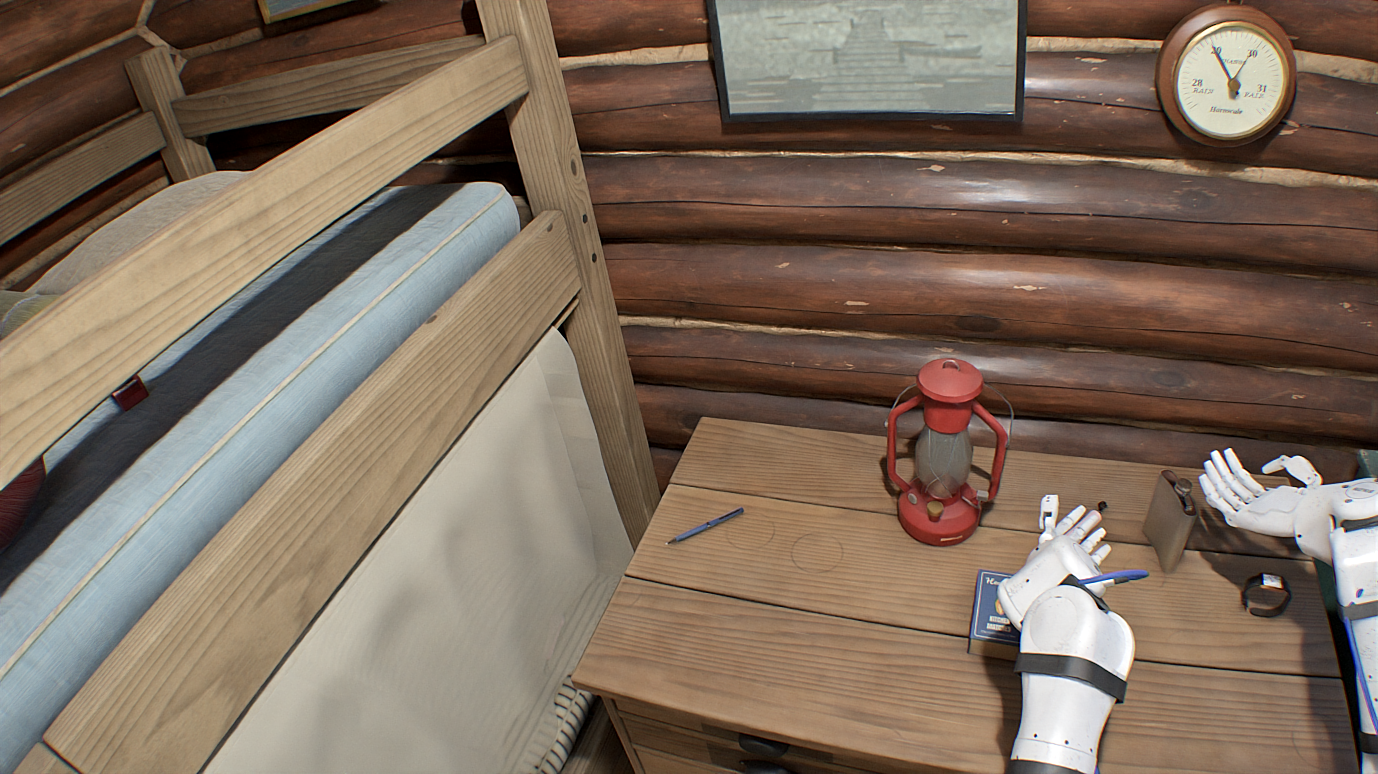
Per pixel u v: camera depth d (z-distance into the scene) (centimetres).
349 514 77.2
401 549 170.2
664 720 104.9
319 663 150.8
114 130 125.2
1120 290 102.8
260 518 66.3
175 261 56.0
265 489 69.3
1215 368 106.1
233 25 130.3
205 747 59.8
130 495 61.4
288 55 129.0
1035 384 116.7
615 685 99.6
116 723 51.3
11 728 46.3
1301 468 75.4
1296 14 70.9
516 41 97.8
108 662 53.4
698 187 118.1
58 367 47.1
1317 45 73.2
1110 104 87.5
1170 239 94.4
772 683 96.1
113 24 127.6
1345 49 71.6
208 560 62.1
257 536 65.8
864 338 128.3
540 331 110.6
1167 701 81.9
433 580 159.1
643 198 122.0
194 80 140.7
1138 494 109.5
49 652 50.3
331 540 74.9
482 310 96.8
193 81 140.9
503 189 110.3
